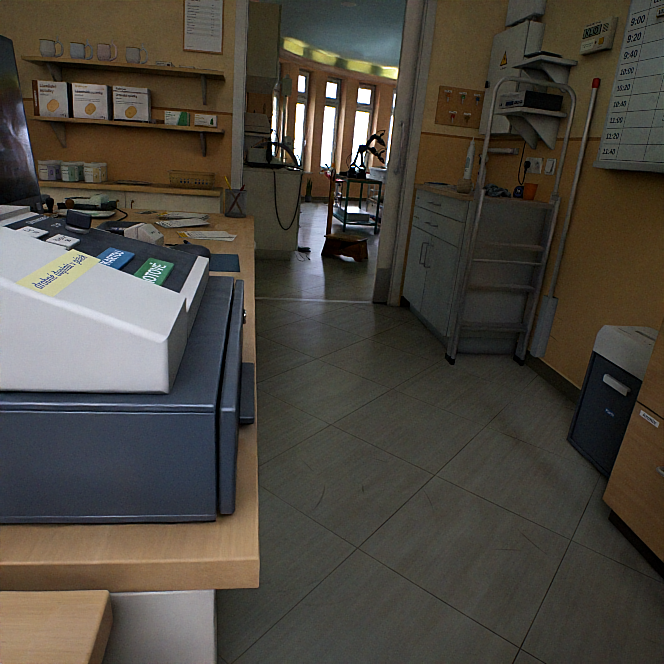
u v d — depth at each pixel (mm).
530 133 2592
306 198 10108
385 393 2202
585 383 1822
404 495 1539
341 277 4195
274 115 9247
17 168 895
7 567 293
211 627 335
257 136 4870
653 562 1311
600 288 2114
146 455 313
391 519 1430
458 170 3239
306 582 1190
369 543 1332
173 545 321
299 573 1215
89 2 2601
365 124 11060
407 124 3135
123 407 299
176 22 2702
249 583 325
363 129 11080
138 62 2654
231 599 1124
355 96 10499
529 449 1853
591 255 2176
